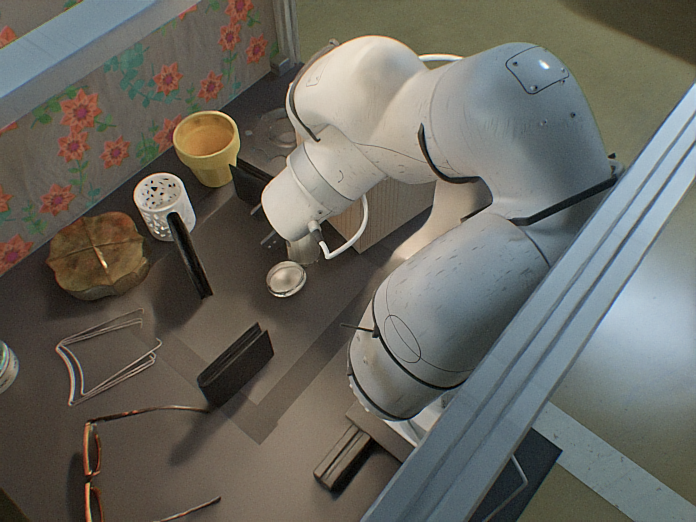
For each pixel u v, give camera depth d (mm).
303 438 799
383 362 393
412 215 983
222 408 821
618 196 291
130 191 1024
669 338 1745
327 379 843
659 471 1548
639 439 1591
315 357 860
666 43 2436
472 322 329
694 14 2533
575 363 1706
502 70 340
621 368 1697
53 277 934
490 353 248
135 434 803
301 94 497
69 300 912
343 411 818
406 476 222
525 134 339
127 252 910
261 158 1062
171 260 949
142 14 344
